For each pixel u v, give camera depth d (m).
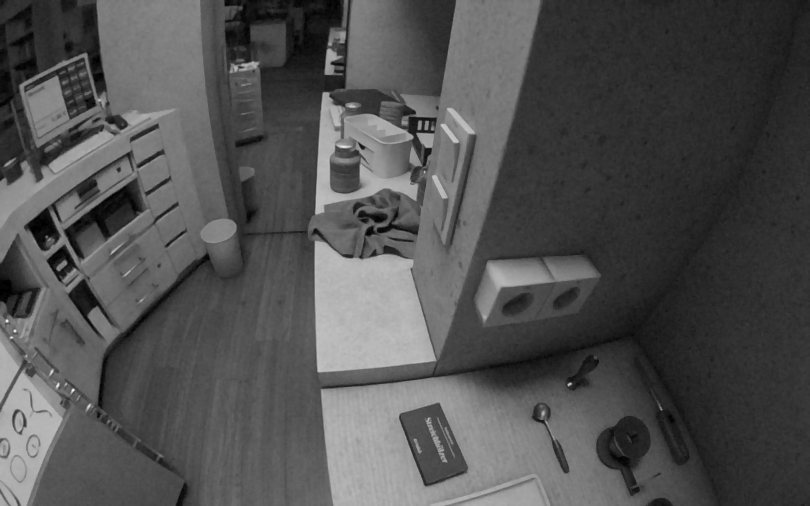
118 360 1.277
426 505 0.383
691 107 0.278
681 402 0.500
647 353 0.607
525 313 0.392
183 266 1.672
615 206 0.360
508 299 0.364
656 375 0.566
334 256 0.650
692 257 0.495
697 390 0.466
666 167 0.333
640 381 0.554
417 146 1.057
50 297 0.853
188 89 1.245
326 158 0.942
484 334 0.484
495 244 0.362
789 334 0.289
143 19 0.945
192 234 1.675
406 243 0.701
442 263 0.470
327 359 0.486
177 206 1.517
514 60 0.248
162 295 1.614
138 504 0.645
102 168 1.027
